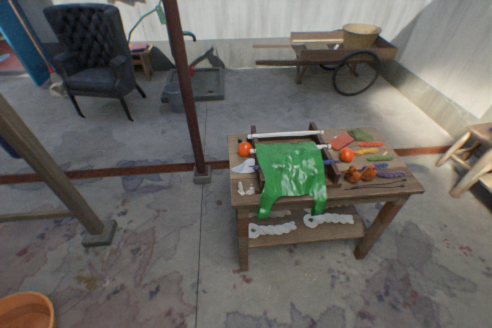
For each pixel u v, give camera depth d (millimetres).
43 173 1251
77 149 2446
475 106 2376
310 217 1585
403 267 1602
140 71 3807
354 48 3163
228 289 1495
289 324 1364
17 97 3192
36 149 1174
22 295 1328
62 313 1402
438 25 2720
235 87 3439
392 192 1085
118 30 2394
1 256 1645
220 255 1652
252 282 1526
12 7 3035
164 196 2017
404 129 2727
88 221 1568
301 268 1591
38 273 1564
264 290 1492
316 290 1494
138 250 1674
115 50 2596
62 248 1684
